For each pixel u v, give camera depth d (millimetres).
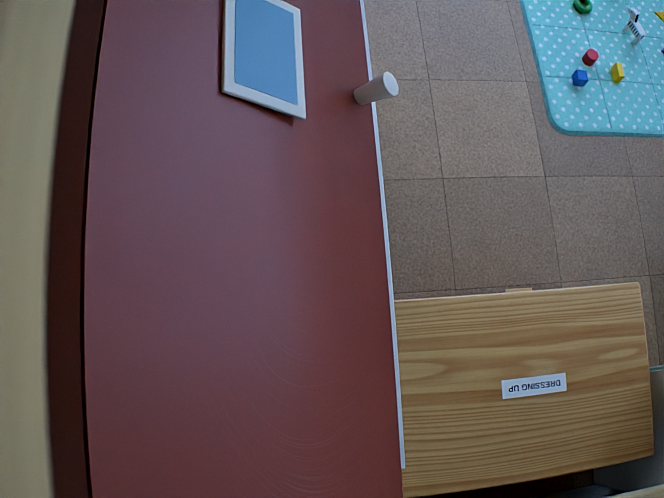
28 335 71
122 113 271
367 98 413
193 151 300
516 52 1801
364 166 410
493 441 1143
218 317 292
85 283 241
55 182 279
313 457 320
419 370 1170
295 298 335
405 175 1687
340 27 424
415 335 1185
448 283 1622
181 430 262
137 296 260
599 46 1817
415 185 1681
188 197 292
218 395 282
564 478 1510
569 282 1637
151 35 291
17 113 69
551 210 1683
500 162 1710
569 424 1154
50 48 80
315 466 320
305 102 376
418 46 1786
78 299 240
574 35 1820
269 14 357
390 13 1811
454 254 1641
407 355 1176
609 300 1218
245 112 334
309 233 354
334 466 331
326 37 408
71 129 273
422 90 1751
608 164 1728
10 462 61
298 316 334
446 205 1672
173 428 259
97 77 263
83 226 249
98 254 249
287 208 344
